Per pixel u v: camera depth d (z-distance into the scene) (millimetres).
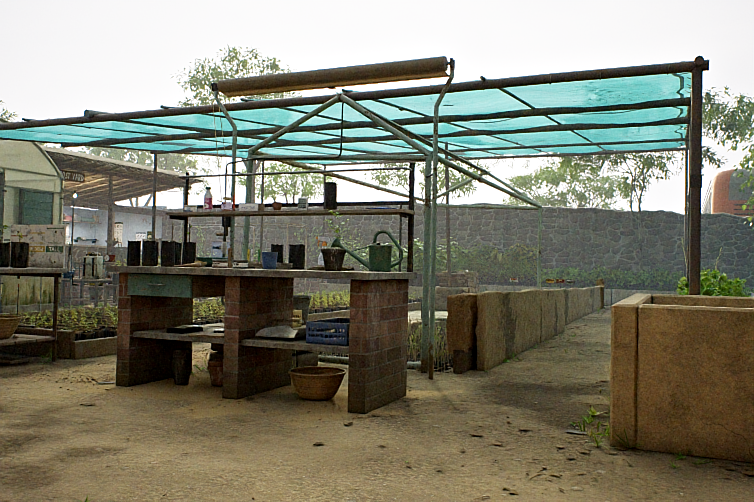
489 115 7757
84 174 14191
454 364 5490
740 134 17067
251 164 6179
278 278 4676
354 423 3677
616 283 17127
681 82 6050
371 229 20394
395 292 4306
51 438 3239
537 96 6564
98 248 17606
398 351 4362
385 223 20200
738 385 3101
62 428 3442
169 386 4652
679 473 2900
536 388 4894
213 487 2586
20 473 2701
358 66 5451
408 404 4221
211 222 22682
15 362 5475
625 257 17532
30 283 9969
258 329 4460
